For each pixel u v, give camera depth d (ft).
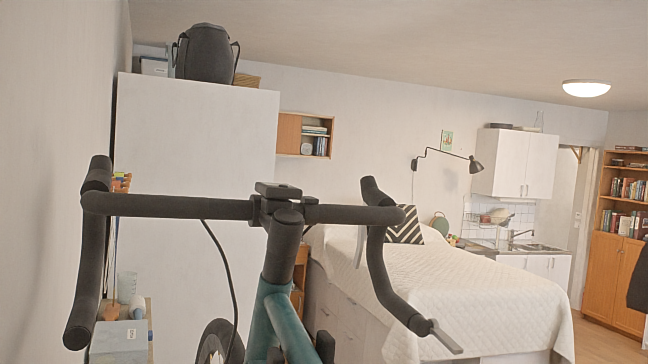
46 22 1.845
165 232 6.109
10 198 1.463
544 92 15.685
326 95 15.284
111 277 5.946
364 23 8.800
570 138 18.932
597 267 18.522
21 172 1.582
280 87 14.745
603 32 8.029
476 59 11.227
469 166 16.308
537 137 16.921
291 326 1.594
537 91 15.595
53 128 2.107
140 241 6.017
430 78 14.790
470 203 17.625
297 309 14.409
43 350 2.153
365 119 15.840
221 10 8.756
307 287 15.220
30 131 1.678
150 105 5.883
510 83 14.407
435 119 16.756
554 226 24.420
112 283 5.957
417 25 8.617
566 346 10.222
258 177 6.446
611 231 18.466
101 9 3.951
